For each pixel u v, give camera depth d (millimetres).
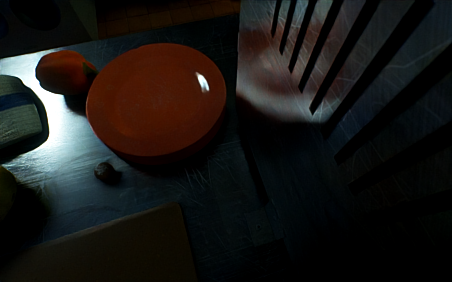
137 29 1818
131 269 330
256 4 206
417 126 87
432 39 75
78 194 386
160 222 357
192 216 373
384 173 109
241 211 377
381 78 98
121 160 412
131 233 350
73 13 1283
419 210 96
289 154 221
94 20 1583
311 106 158
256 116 298
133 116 404
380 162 110
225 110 428
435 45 74
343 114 127
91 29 1472
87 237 347
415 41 80
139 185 393
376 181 116
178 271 330
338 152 141
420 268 103
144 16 1880
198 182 397
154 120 401
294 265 303
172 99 419
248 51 262
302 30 145
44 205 379
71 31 1363
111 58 509
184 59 449
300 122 181
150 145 372
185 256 338
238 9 1925
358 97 113
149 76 440
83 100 463
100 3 1940
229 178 400
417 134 88
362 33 101
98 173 374
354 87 114
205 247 355
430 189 89
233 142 428
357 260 152
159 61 452
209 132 389
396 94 93
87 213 374
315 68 143
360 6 99
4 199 337
